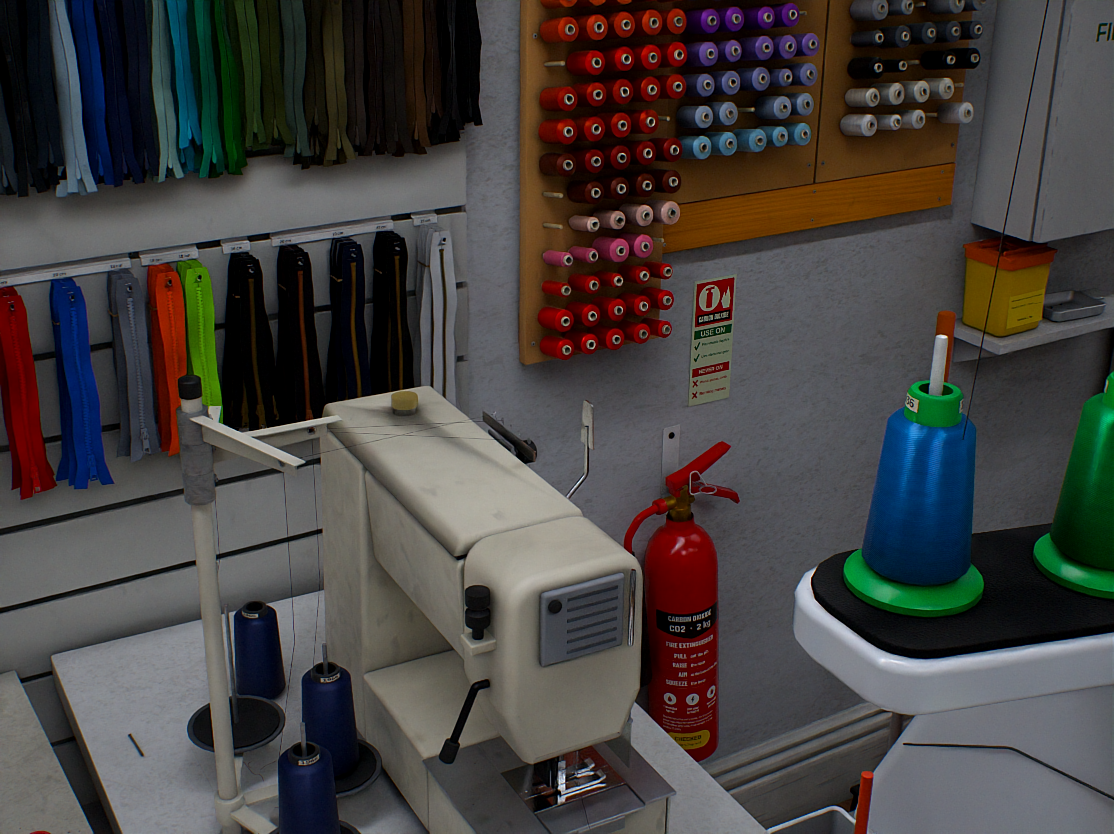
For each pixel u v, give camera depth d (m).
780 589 2.542
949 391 0.517
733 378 2.313
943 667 0.502
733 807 1.571
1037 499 2.845
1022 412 2.728
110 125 1.620
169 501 1.852
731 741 2.612
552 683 1.293
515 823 1.365
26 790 1.597
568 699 1.309
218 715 1.431
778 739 2.669
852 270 2.370
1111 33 2.278
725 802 1.579
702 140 2.030
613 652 1.315
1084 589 0.537
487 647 1.273
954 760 0.710
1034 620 0.521
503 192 1.976
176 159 1.677
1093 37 2.259
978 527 2.777
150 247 1.727
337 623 1.656
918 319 2.492
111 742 1.664
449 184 1.908
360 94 1.764
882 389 2.504
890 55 2.231
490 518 1.353
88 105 1.607
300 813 1.352
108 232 1.694
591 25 1.849
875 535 0.529
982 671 0.506
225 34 1.660
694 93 2.007
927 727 0.723
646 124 1.940
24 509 1.755
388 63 1.776
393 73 1.781
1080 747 0.648
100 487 1.797
